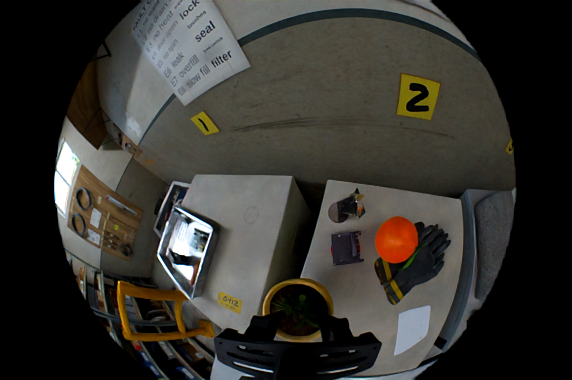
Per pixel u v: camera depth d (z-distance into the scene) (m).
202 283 0.330
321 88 0.235
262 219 0.401
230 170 0.715
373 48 0.125
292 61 0.197
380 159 0.350
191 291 0.319
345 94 0.229
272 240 0.358
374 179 0.441
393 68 0.138
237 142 0.477
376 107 0.225
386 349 0.096
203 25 0.118
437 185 0.319
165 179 1.845
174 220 0.534
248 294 0.295
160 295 0.441
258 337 0.076
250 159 0.560
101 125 0.475
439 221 0.206
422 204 0.252
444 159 0.225
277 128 0.372
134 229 1.432
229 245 0.392
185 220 0.524
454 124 0.134
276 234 0.363
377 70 0.158
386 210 0.292
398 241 0.178
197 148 0.591
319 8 0.091
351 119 0.277
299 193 0.515
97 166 0.716
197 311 0.991
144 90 0.267
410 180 0.369
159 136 0.570
